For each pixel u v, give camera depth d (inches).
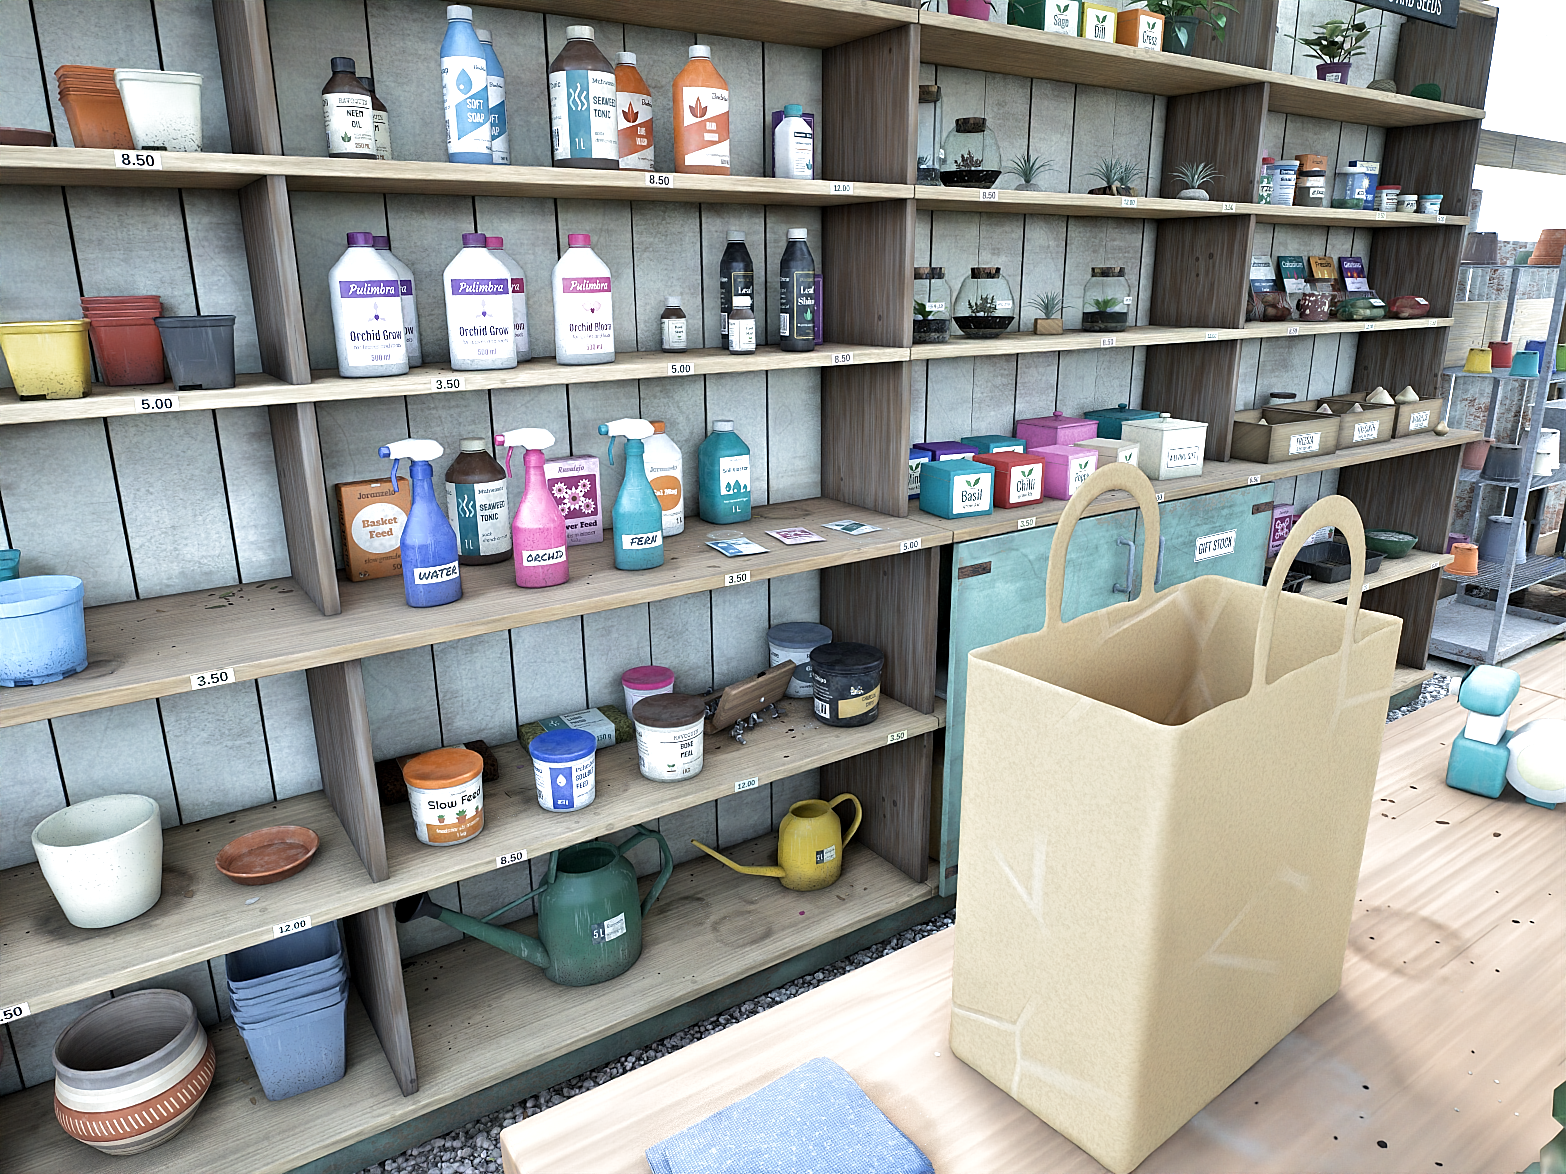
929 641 83.64
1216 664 28.47
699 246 80.74
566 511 75.39
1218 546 99.74
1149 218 107.93
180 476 64.64
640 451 68.33
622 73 69.26
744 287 78.65
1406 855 33.44
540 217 73.31
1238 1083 24.11
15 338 50.03
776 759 77.81
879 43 76.84
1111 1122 21.44
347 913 60.54
